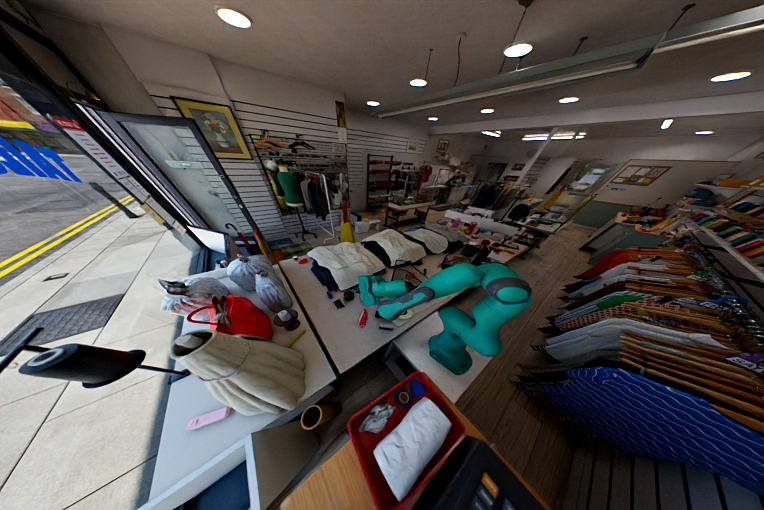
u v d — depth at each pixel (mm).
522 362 1427
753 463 485
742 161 2983
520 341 1598
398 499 329
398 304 586
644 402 609
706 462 557
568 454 979
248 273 1002
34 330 386
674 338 708
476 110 2907
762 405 499
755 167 2445
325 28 1234
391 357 1292
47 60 1162
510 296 428
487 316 550
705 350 665
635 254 1507
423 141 4675
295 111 2298
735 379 563
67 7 1178
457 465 374
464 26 1144
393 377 1280
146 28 1343
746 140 3472
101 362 409
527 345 1566
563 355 1071
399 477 346
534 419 1108
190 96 1733
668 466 702
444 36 1245
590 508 758
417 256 1401
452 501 310
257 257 1095
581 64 896
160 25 1301
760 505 515
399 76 1879
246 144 2180
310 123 2473
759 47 1177
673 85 1736
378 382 1246
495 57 1452
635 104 2268
